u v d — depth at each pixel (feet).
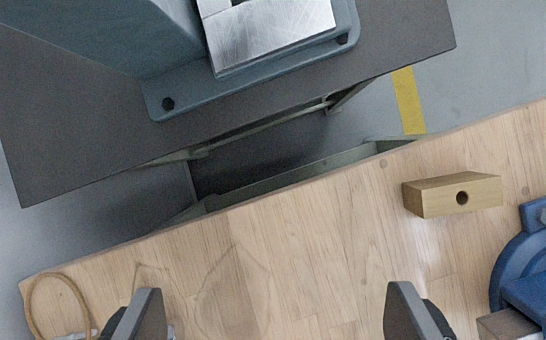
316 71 1.214
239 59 1.062
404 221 1.177
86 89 1.280
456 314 1.194
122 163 1.296
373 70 1.200
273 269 1.225
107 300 1.283
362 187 1.176
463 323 1.195
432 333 0.275
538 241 1.086
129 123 1.280
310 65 1.214
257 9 1.044
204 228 1.229
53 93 1.290
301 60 1.157
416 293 0.319
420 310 0.299
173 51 1.026
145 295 0.326
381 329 1.218
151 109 1.209
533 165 1.128
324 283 1.217
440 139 1.143
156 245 1.248
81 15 0.668
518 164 1.131
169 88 1.198
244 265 1.232
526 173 1.132
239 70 1.116
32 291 1.303
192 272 1.248
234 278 1.239
